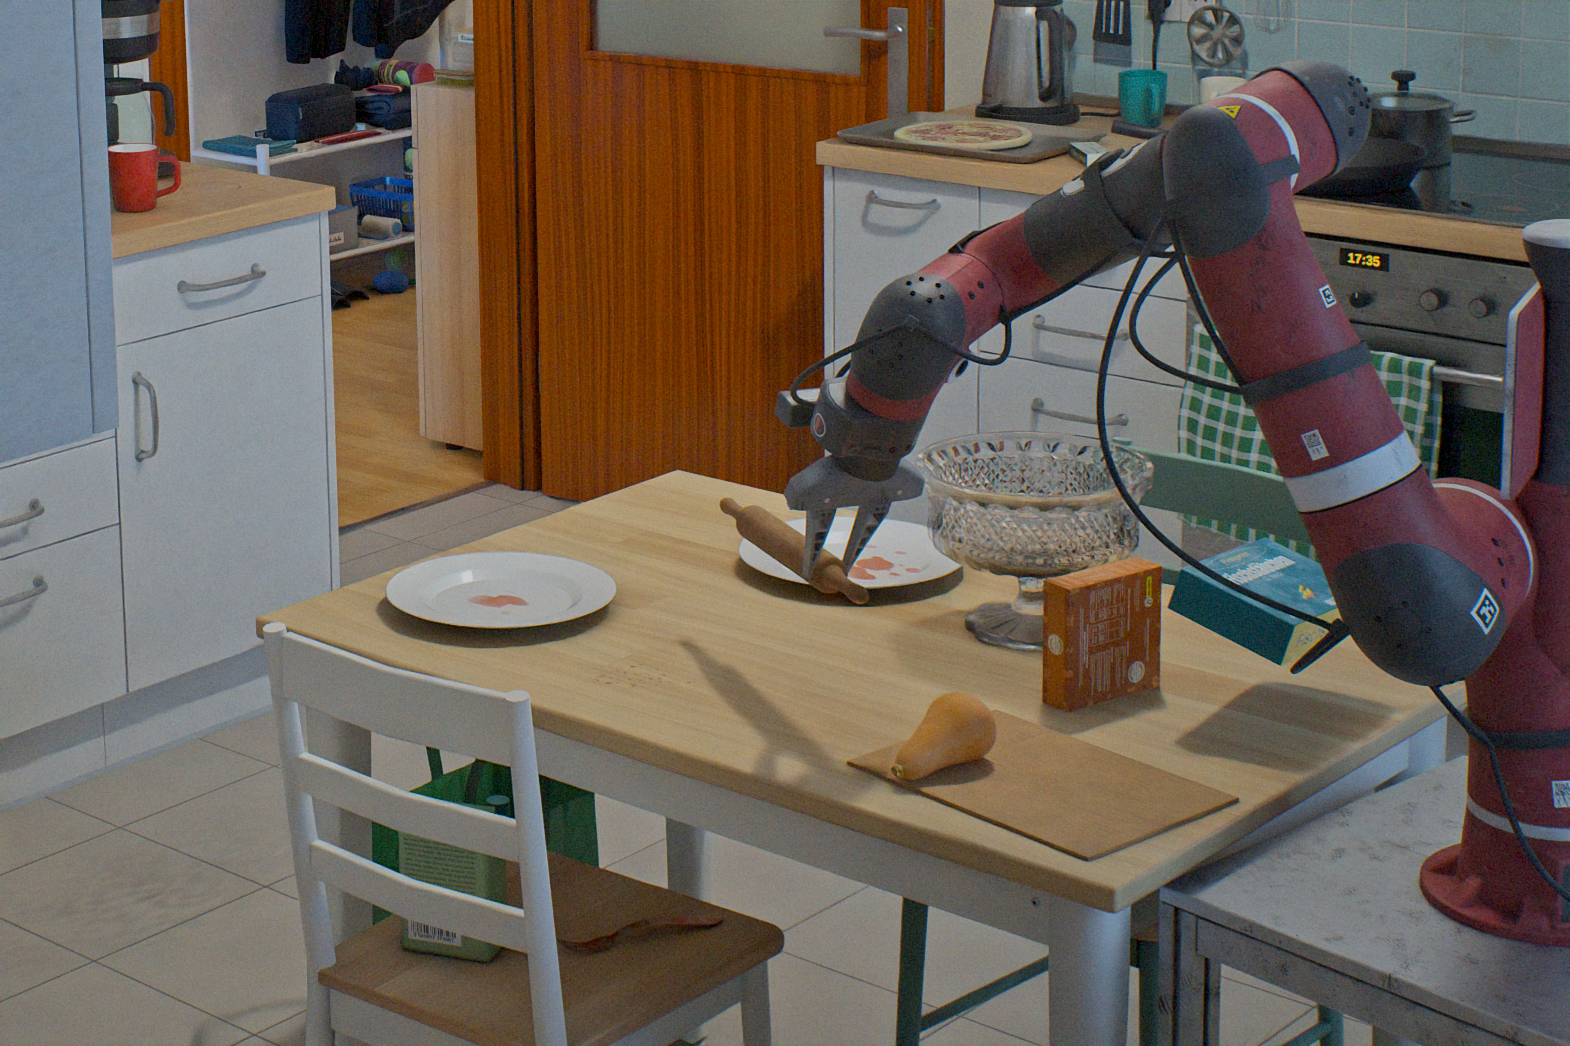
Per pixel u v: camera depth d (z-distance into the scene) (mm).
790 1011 4042
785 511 3736
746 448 5981
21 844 4662
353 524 6195
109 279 1557
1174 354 4874
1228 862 2785
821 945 4234
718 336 5983
